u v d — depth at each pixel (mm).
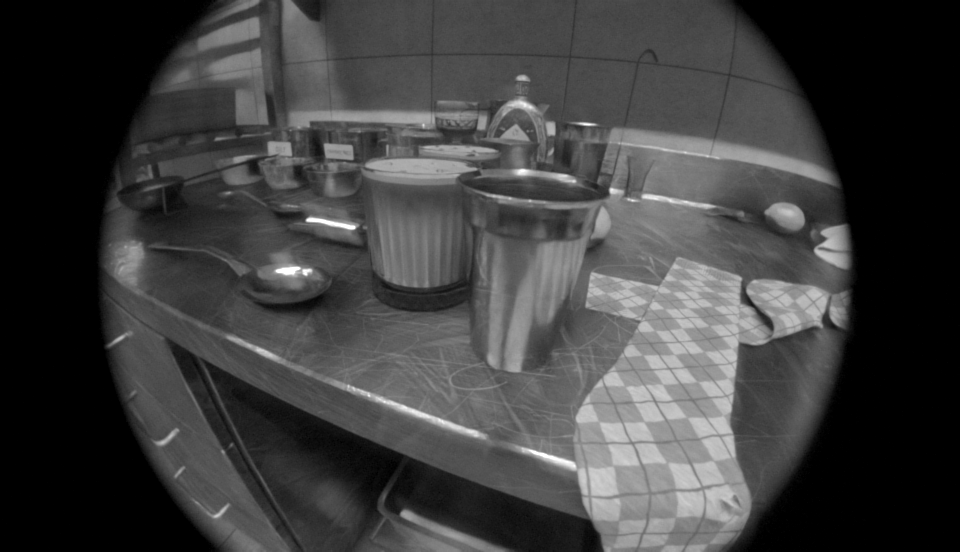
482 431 154
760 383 186
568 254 153
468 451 157
